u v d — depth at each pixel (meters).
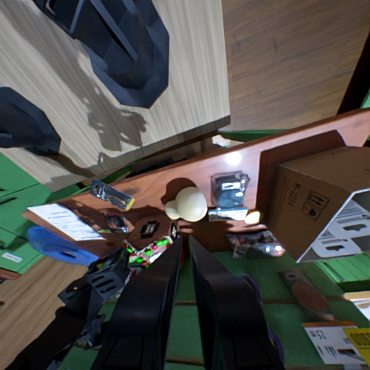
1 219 0.651
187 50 0.215
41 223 0.333
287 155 0.181
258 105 0.745
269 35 0.559
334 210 0.121
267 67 0.632
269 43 0.575
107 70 0.182
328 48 0.574
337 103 0.718
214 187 0.226
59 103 0.273
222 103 0.266
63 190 1.006
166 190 0.235
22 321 0.839
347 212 0.151
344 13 0.501
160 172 0.209
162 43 0.205
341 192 0.110
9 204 0.695
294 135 0.162
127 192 0.242
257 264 0.341
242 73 0.652
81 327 0.124
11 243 0.665
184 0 0.179
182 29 0.199
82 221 0.317
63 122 0.300
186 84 0.246
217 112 0.277
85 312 0.147
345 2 0.481
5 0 0.179
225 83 0.243
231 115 0.786
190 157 0.659
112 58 0.173
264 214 0.274
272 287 0.286
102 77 0.236
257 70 0.641
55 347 0.104
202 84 0.246
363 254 0.847
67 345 0.109
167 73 0.230
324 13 0.505
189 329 0.267
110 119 0.293
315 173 0.139
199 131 0.305
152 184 0.226
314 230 0.154
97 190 0.239
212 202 0.253
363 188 0.099
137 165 0.811
